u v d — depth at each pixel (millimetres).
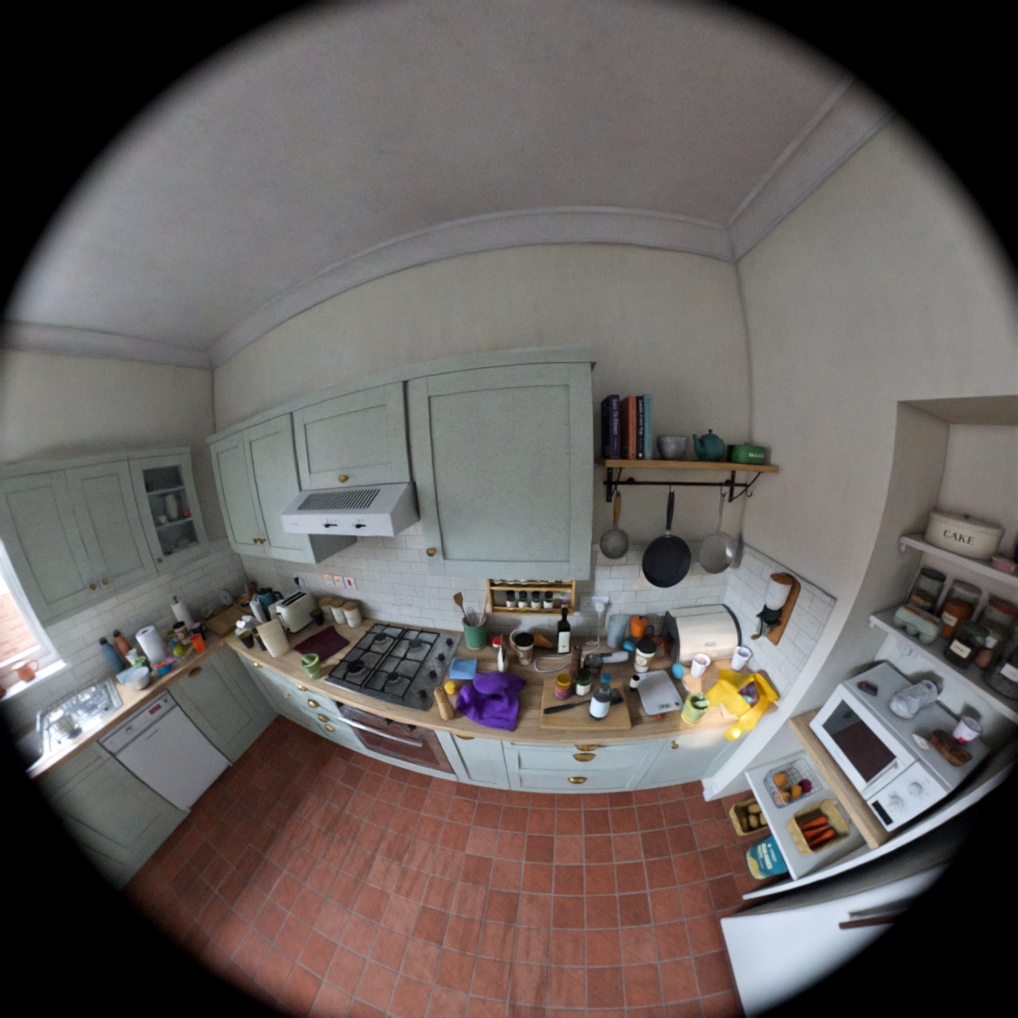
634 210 637
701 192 459
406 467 841
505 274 897
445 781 1117
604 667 1071
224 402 1227
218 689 883
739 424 941
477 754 906
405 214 643
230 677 992
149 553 705
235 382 1174
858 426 402
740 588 1027
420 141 335
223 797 558
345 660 1033
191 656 787
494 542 882
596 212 675
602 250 812
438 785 1085
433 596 1353
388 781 1058
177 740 505
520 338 978
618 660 1066
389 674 1008
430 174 473
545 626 1318
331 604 1358
